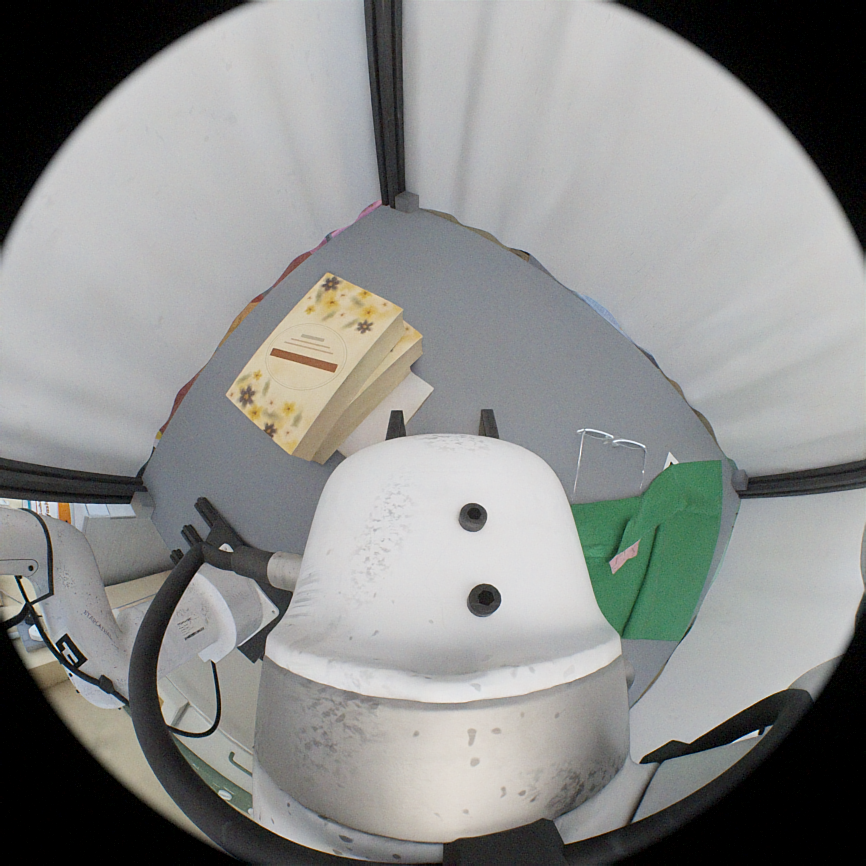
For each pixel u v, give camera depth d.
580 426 0.372
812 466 0.152
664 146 0.104
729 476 0.369
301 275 0.408
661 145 0.105
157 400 0.311
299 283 0.404
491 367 0.383
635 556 0.333
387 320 0.242
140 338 0.221
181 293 0.249
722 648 0.191
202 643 0.161
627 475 0.361
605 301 0.407
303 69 0.094
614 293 0.378
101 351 0.169
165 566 0.845
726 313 0.216
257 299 1.419
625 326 0.403
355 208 0.418
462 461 0.057
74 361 0.126
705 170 0.092
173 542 0.306
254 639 0.265
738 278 0.161
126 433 0.266
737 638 0.173
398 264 0.416
